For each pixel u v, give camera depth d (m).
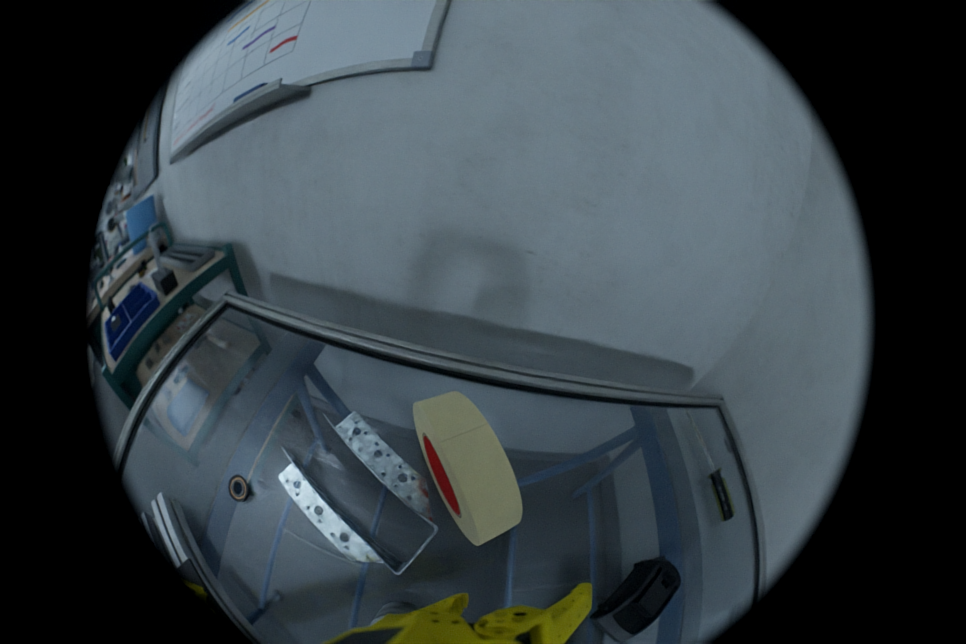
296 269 0.454
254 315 0.323
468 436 0.138
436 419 0.148
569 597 0.057
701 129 0.185
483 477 0.122
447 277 0.437
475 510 0.111
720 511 0.159
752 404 0.315
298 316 0.340
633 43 0.127
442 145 0.292
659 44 0.107
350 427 0.239
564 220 0.347
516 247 0.387
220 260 0.331
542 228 0.360
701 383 0.540
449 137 0.283
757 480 0.197
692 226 0.301
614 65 0.168
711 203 0.262
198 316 0.508
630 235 0.341
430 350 0.352
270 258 0.438
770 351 0.290
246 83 0.134
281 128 0.245
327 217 0.373
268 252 0.427
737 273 0.324
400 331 0.539
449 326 0.513
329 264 0.440
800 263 0.182
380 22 0.133
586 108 0.229
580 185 0.307
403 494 0.196
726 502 0.158
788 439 0.153
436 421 0.146
